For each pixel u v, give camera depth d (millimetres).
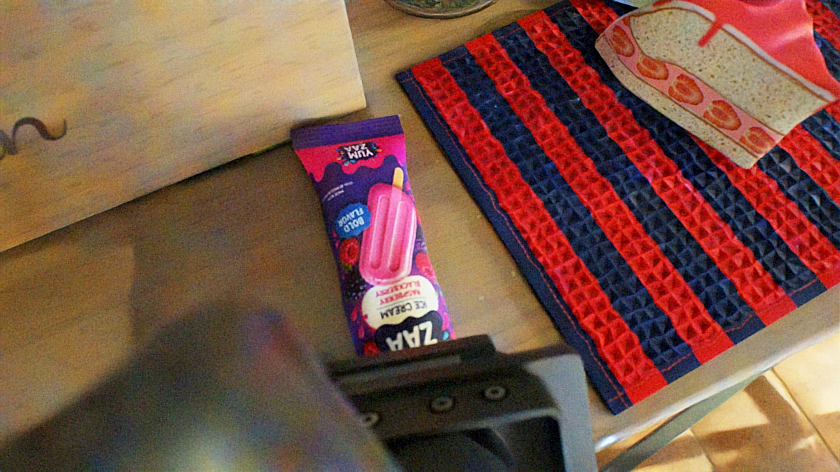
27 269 263
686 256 247
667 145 272
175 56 204
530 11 318
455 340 168
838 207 254
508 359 149
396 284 217
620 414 223
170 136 240
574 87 289
